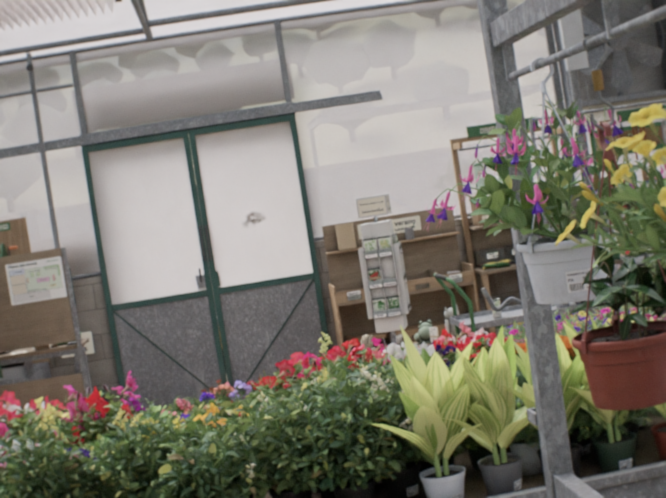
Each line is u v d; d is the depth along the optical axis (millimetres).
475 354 4744
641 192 1014
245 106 9331
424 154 9488
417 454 3459
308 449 3474
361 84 9417
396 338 7585
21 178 9172
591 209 1123
